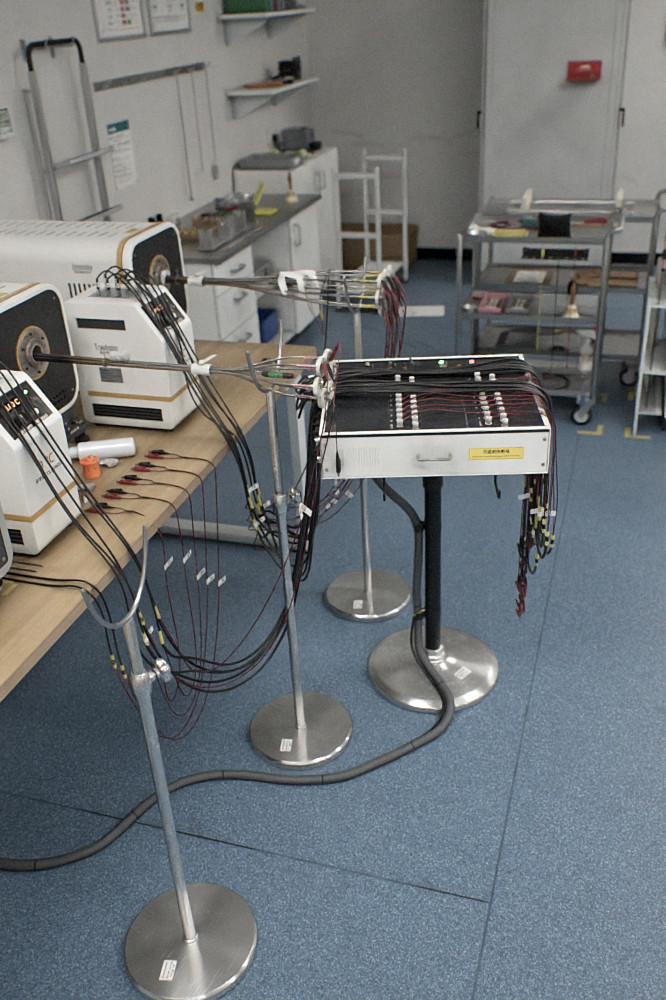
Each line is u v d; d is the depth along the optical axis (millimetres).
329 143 6929
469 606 3107
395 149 6805
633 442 4135
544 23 5543
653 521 3529
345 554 3435
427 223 6994
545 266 4916
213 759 2542
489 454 2007
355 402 2157
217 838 2302
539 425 1993
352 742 2572
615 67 5541
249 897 2147
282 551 2310
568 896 2105
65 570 1979
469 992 1917
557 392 4269
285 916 2097
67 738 2645
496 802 2357
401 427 2021
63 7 3888
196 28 5021
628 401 4536
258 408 2705
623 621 2991
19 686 2860
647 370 4067
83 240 2714
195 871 2218
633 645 2882
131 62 4434
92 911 2135
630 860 2182
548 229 4001
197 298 4350
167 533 3612
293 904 2124
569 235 3984
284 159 5755
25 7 3657
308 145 6125
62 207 4024
